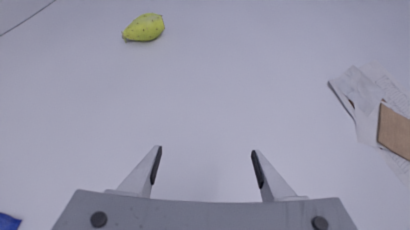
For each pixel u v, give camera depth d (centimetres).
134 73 36.0
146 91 34.3
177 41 40.3
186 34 41.5
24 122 30.1
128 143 29.8
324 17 49.1
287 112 33.8
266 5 49.0
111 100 33.1
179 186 27.4
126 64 36.9
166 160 29.0
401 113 35.4
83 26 42.4
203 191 27.2
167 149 29.8
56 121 30.6
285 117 33.3
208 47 39.9
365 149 31.2
